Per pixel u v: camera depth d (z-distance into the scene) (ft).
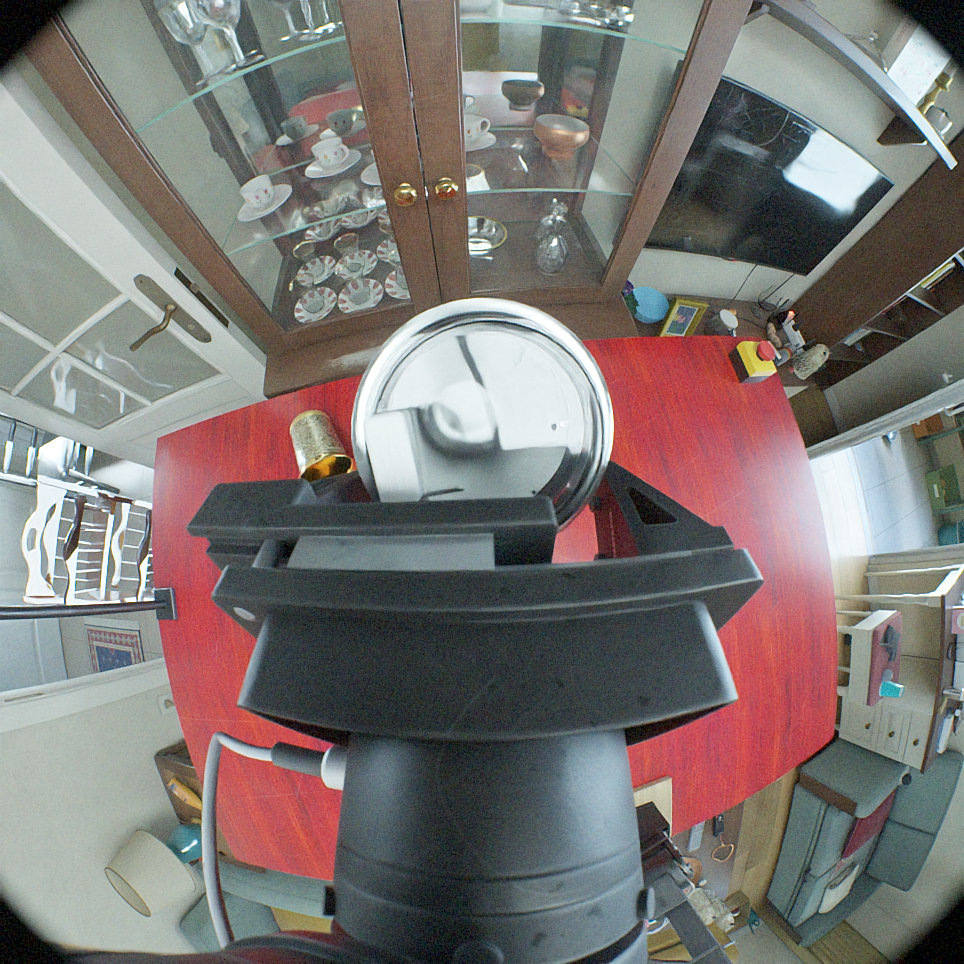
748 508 1.590
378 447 0.286
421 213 1.357
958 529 3.540
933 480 4.395
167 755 2.192
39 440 3.403
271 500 0.225
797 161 1.284
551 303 2.225
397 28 0.465
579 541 1.563
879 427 2.581
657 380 1.748
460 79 0.714
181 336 1.717
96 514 2.936
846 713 3.219
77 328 1.164
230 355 2.128
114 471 4.721
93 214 0.637
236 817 1.164
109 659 3.846
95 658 3.812
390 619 0.165
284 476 1.632
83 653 3.823
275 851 1.119
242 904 1.546
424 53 0.582
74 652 3.798
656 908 0.551
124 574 4.277
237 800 1.201
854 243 2.149
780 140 1.164
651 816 1.094
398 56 0.577
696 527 0.285
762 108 0.964
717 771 1.258
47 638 3.403
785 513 1.581
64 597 2.047
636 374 1.754
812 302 3.262
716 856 2.075
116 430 2.374
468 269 1.822
